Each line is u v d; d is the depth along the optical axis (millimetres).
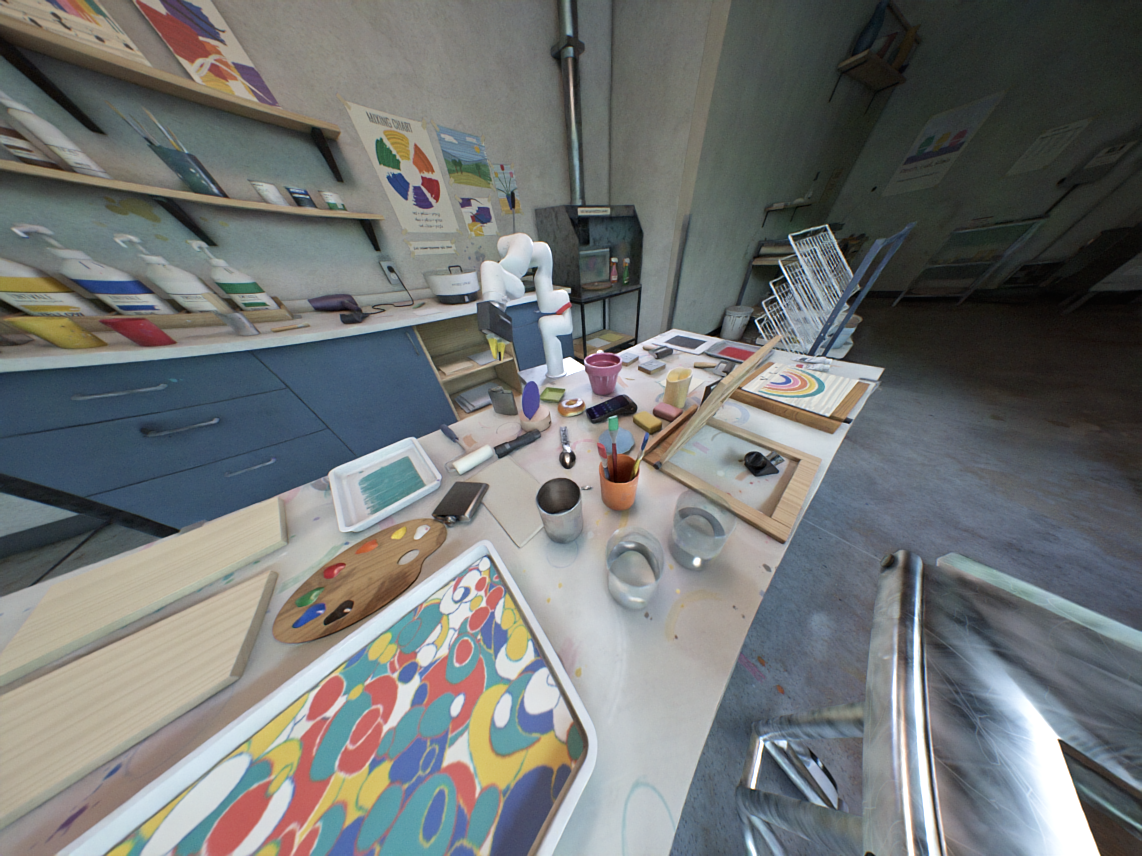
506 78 1779
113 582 508
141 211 1266
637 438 754
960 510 1375
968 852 207
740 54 1836
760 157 2465
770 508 552
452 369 1849
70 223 1220
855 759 801
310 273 1549
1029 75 3326
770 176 2721
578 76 1894
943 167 3700
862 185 4094
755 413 825
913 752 226
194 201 1259
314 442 1450
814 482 603
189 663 406
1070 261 3134
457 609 402
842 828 347
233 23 1255
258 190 1301
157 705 380
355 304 1629
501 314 842
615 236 2575
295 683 342
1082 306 3285
